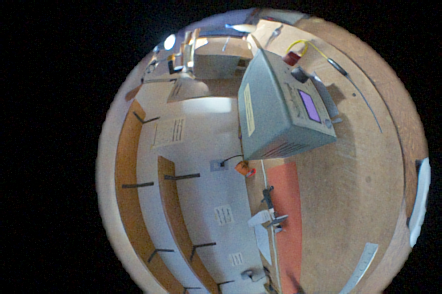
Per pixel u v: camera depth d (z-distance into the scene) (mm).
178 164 491
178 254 398
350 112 96
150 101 320
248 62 270
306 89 109
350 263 93
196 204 526
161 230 377
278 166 299
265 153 172
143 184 348
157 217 380
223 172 619
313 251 191
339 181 140
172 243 398
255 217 456
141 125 307
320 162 172
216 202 583
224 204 604
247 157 195
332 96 113
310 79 130
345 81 77
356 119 91
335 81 93
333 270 123
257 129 138
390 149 53
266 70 88
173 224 325
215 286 399
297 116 88
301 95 95
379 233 61
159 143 422
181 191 490
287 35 91
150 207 362
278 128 94
